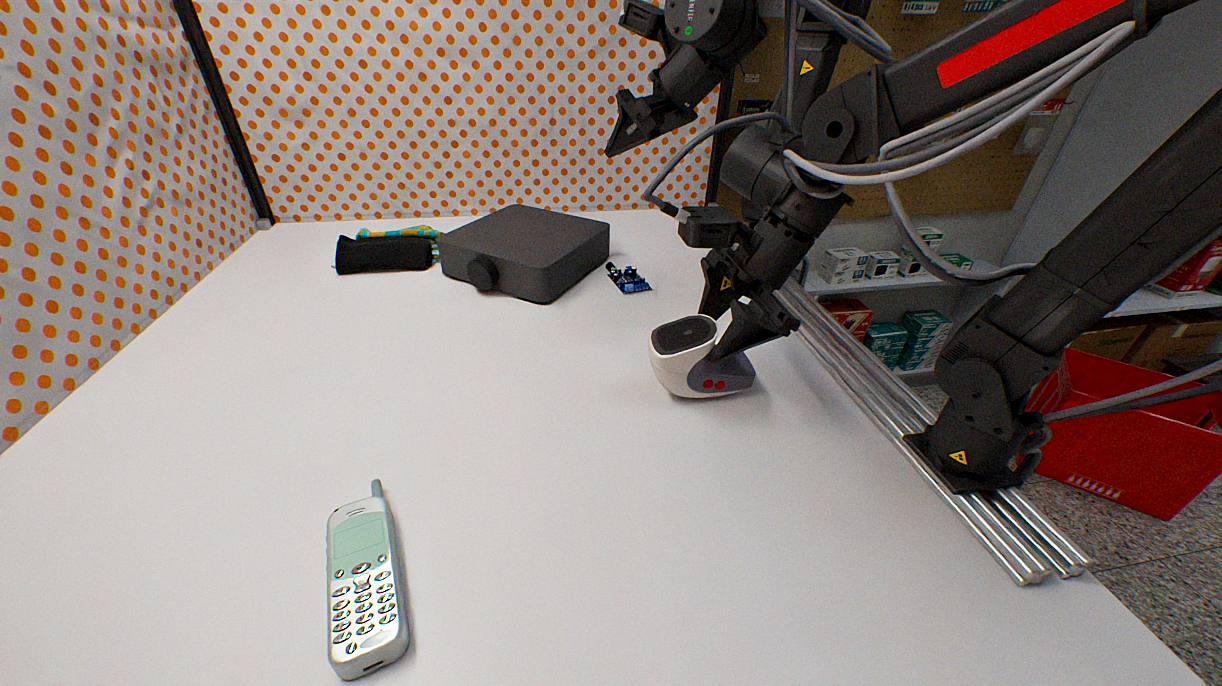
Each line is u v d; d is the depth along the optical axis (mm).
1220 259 1680
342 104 891
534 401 549
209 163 819
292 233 943
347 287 765
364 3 815
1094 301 326
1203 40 1309
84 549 390
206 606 355
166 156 721
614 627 348
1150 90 1425
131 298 638
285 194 959
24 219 510
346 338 647
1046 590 377
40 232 526
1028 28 300
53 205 542
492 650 334
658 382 582
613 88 951
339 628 321
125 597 359
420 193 1001
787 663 331
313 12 811
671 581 378
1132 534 1469
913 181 1613
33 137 526
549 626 348
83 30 598
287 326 668
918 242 379
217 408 529
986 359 381
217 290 748
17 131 510
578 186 1047
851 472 472
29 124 523
